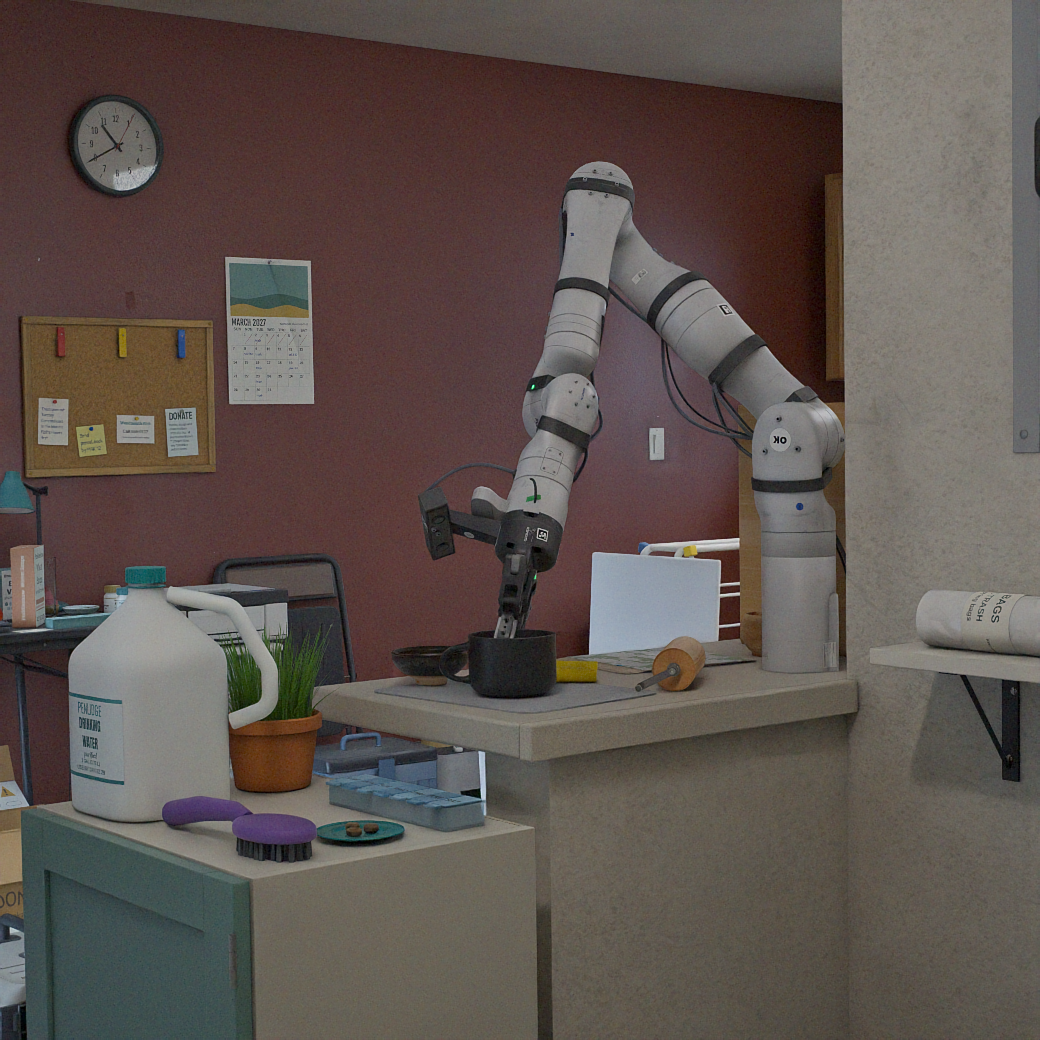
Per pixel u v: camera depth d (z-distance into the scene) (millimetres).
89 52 5515
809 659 2371
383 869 1857
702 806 2174
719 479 7116
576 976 2065
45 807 2116
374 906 1851
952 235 2166
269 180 5895
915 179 2204
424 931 1889
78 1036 2038
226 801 1922
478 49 6283
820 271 7419
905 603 2241
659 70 6708
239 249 5837
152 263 5658
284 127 5922
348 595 6117
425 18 5791
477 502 2307
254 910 1769
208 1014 1802
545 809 2041
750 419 2660
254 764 2174
